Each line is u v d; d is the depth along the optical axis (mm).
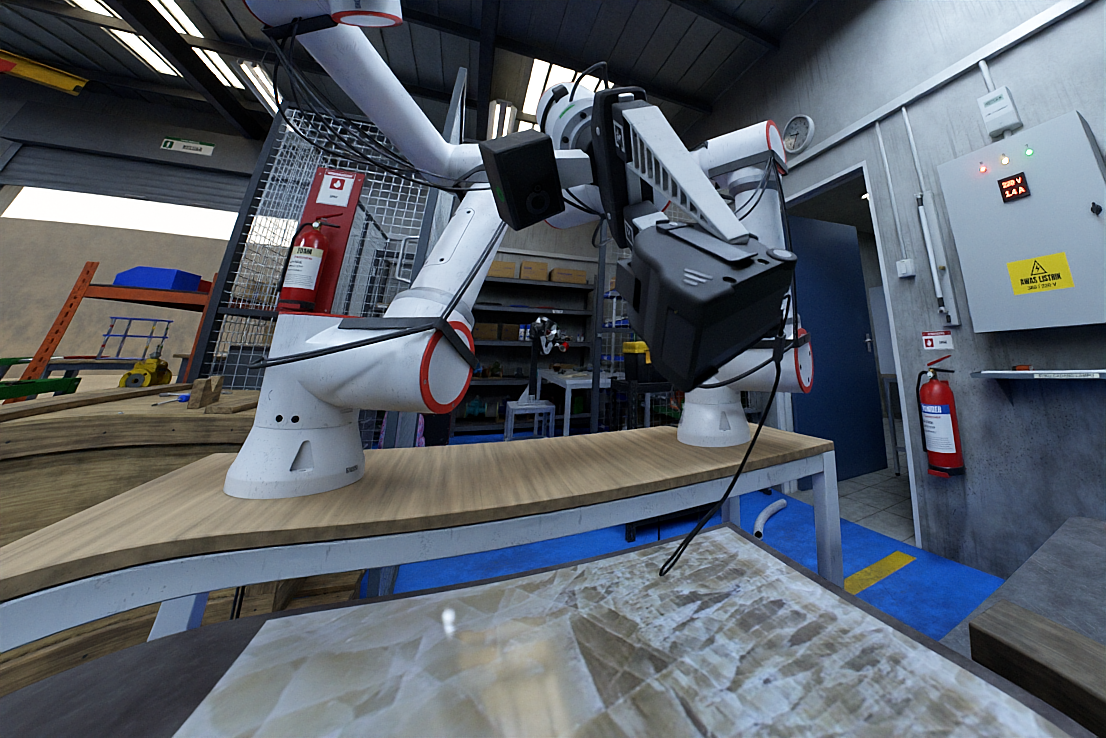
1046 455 1296
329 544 313
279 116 1860
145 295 1453
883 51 2250
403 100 584
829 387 2801
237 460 367
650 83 3791
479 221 603
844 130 2406
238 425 926
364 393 408
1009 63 1609
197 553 264
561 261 5582
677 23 3077
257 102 3773
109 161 3269
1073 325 1195
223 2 2547
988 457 1471
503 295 5055
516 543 393
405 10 2761
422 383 406
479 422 4205
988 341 1555
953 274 1733
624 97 251
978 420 1533
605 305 5724
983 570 1389
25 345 6238
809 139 2702
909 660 145
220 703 118
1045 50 1480
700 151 807
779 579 217
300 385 406
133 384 1457
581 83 3828
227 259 1600
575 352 5311
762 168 732
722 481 542
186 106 3722
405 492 412
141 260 7380
